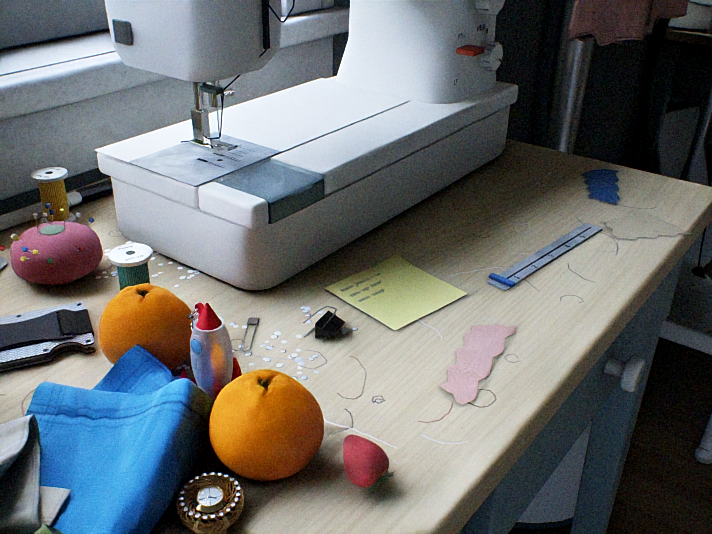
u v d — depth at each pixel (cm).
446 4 70.1
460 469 40.8
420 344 51.0
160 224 58.7
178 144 61.7
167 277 58.3
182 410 38.9
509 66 146.8
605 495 92.2
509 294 57.0
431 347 50.8
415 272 59.4
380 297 56.1
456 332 52.4
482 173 78.5
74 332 49.7
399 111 70.8
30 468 38.5
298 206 55.4
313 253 58.7
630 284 58.7
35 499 36.2
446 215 69.2
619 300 56.6
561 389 47.9
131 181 58.9
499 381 47.6
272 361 49.0
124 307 45.6
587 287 58.2
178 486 37.8
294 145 62.1
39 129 68.8
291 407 38.2
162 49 50.8
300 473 40.3
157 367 45.0
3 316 53.1
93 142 73.8
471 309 55.1
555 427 54.5
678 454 150.6
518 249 63.6
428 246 63.7
